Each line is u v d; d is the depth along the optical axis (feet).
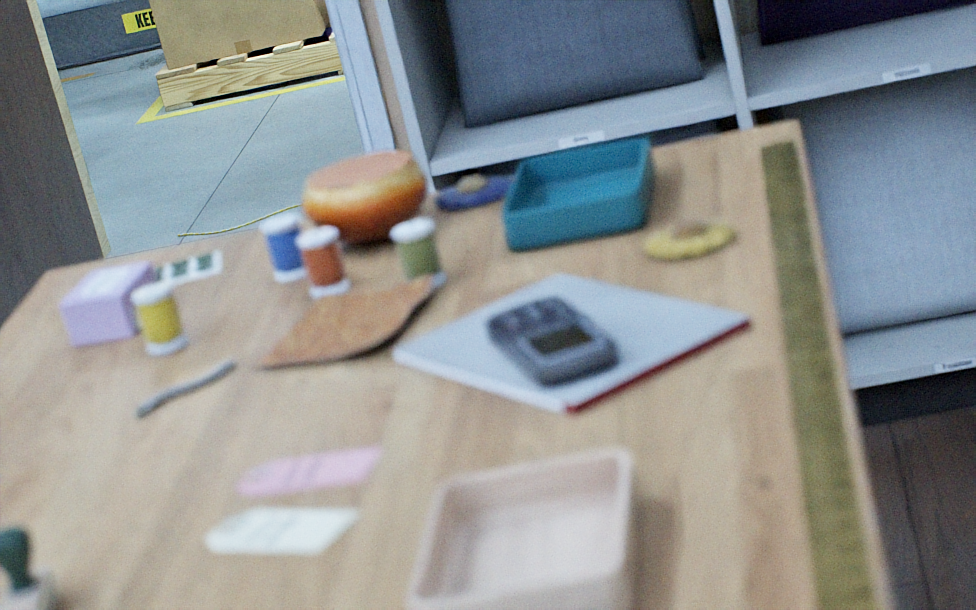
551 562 3.837
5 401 5.409
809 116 11.496
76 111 23.824
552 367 4.548
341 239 5.904
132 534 4.427
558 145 10.903
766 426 4.206
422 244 5.440
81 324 5.673
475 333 5.004
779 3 11.515
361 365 5.058
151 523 4.458
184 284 6.002
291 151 19.881
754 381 4.429
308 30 22.476
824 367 4.411
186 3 22.433
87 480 4.770
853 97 11.465
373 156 6.037
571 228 5.528
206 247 6.301
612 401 4.503
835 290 11.618
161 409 5.091
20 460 4.987
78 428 5.100
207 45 22.568
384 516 4.223
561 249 5.526
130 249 18.000
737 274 5.051
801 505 3.852
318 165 19.175
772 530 3.787
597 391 4.501
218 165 20.020
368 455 4.522
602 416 4.441
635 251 5.376
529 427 4.475
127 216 19.038
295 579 4.047
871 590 3.505
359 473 4.443
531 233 5.544
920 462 10.860
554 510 4.028
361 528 4.194
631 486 3.885
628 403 4.473
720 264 5.143
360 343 5.170
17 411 5.316
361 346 5.131
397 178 5.837
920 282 11.468
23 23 15.629
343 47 12.232
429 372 4.911
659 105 11.016
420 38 11.468
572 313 4.813
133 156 21.155
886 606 3.452
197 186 19.465
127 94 24.056
